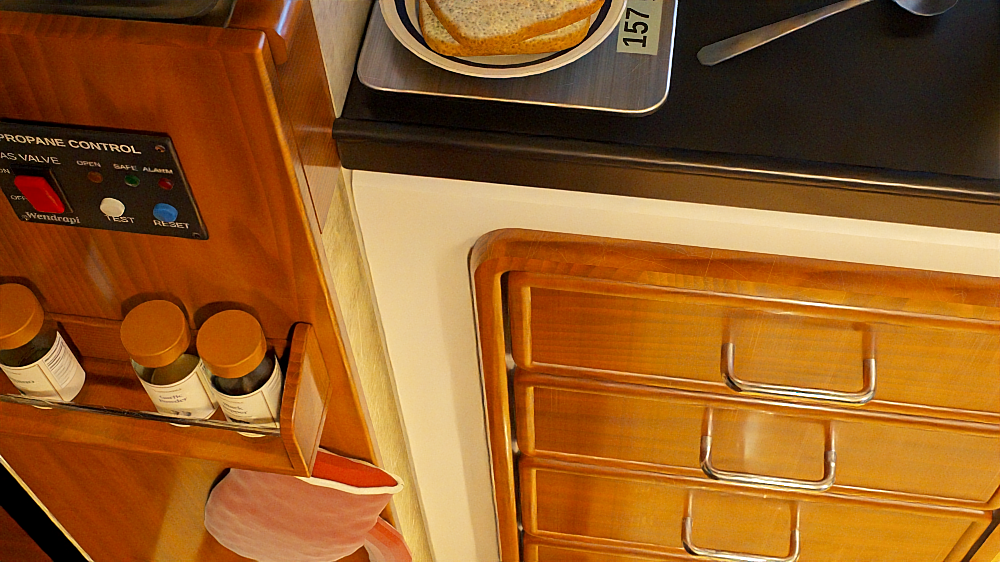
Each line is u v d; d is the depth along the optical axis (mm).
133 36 594
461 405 1032
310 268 741
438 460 1133
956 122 725
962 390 861
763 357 863
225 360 748
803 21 755
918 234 757
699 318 833
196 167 671
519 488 1159
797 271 780
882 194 703
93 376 868
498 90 727
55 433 845
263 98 613
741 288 787
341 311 806
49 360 801
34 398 802
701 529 1134
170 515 1144
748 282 782
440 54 724
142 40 593
